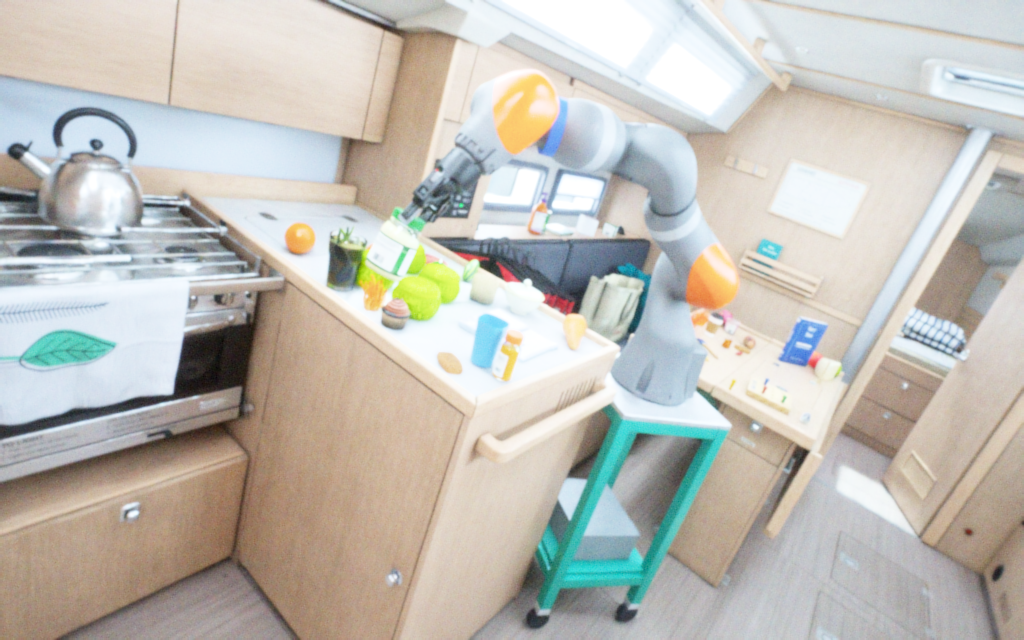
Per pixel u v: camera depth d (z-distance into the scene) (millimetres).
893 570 2640
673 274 1510
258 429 1436
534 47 1902
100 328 1012
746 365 2390
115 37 1221
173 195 1530
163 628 1372
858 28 1833
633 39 2056
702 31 2301
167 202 1442
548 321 1554
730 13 2162
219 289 1174
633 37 2051
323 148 1949
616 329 2837
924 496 3066
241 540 1552
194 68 1367
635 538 1764
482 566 1395
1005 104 2137
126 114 1450
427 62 1760
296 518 1372
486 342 1134
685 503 1668
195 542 1450
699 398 1695
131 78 1276
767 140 3225
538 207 2696
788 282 3237
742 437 2016
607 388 1431
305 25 1534
